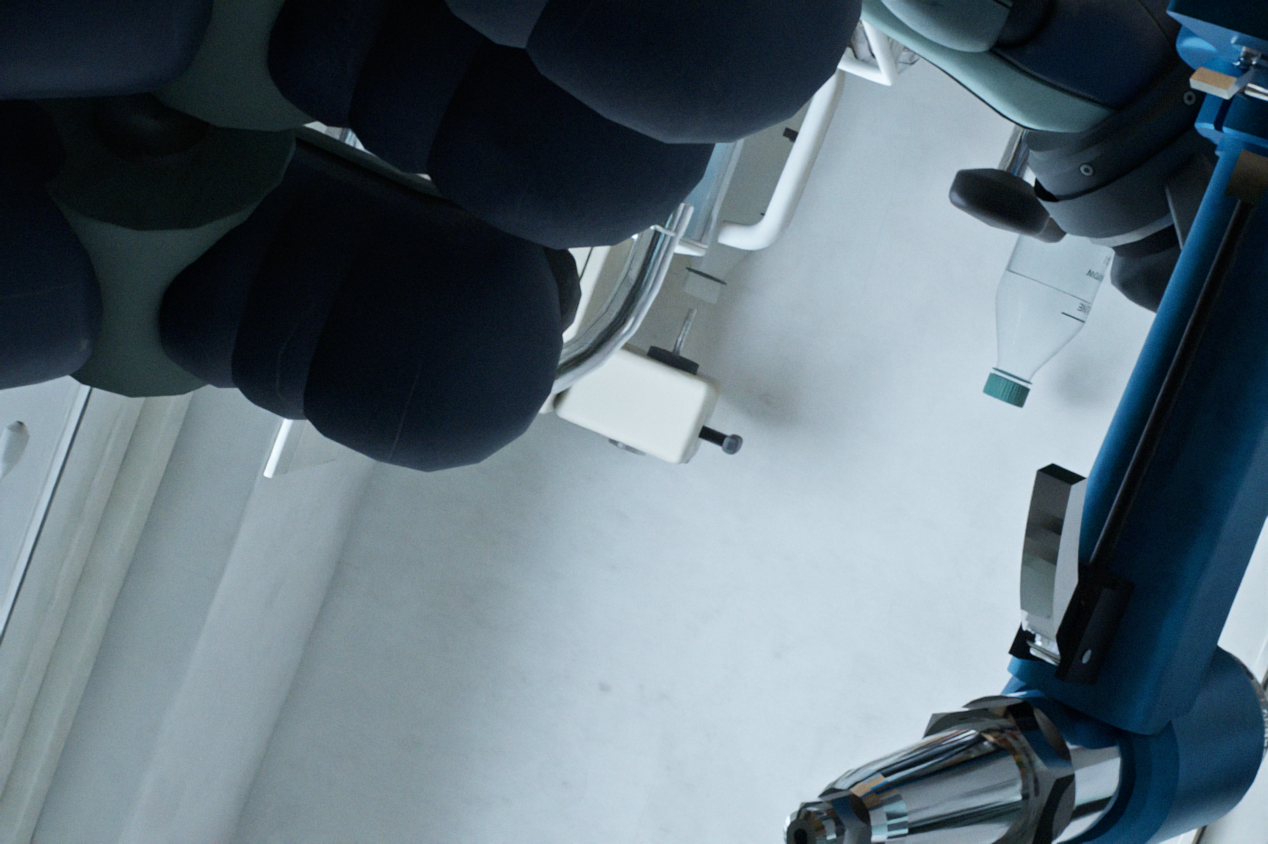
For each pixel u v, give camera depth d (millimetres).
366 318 96
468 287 97
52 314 96
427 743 2267
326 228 97
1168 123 551
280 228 97
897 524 2195
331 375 97
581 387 2049
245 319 97
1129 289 577
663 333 2214
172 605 1875
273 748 2288
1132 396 469
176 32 87
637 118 78
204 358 99
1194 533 459
